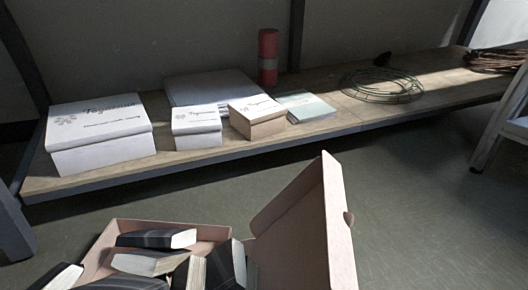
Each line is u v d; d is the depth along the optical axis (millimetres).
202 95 1267
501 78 1516
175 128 990
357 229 981
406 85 1478
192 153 1028
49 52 1297
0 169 1267
